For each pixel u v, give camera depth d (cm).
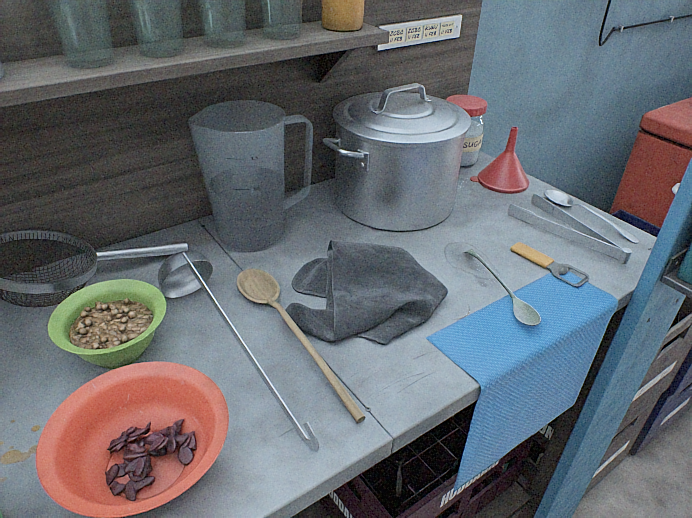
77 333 62.3
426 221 89.3
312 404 60.5
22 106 68.0
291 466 54.1
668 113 153.4
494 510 125.2
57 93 59.6
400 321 70.1
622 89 169.1
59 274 78.2
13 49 64.4
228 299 74.7
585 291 78.0
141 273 78.9
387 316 69.8
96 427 54.0
